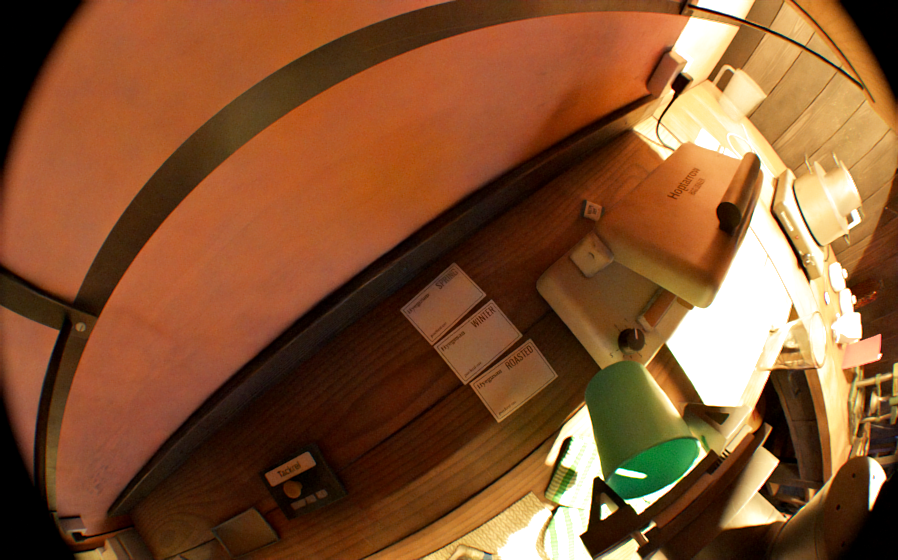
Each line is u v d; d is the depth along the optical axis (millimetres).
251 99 87
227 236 133
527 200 397
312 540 254
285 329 265
